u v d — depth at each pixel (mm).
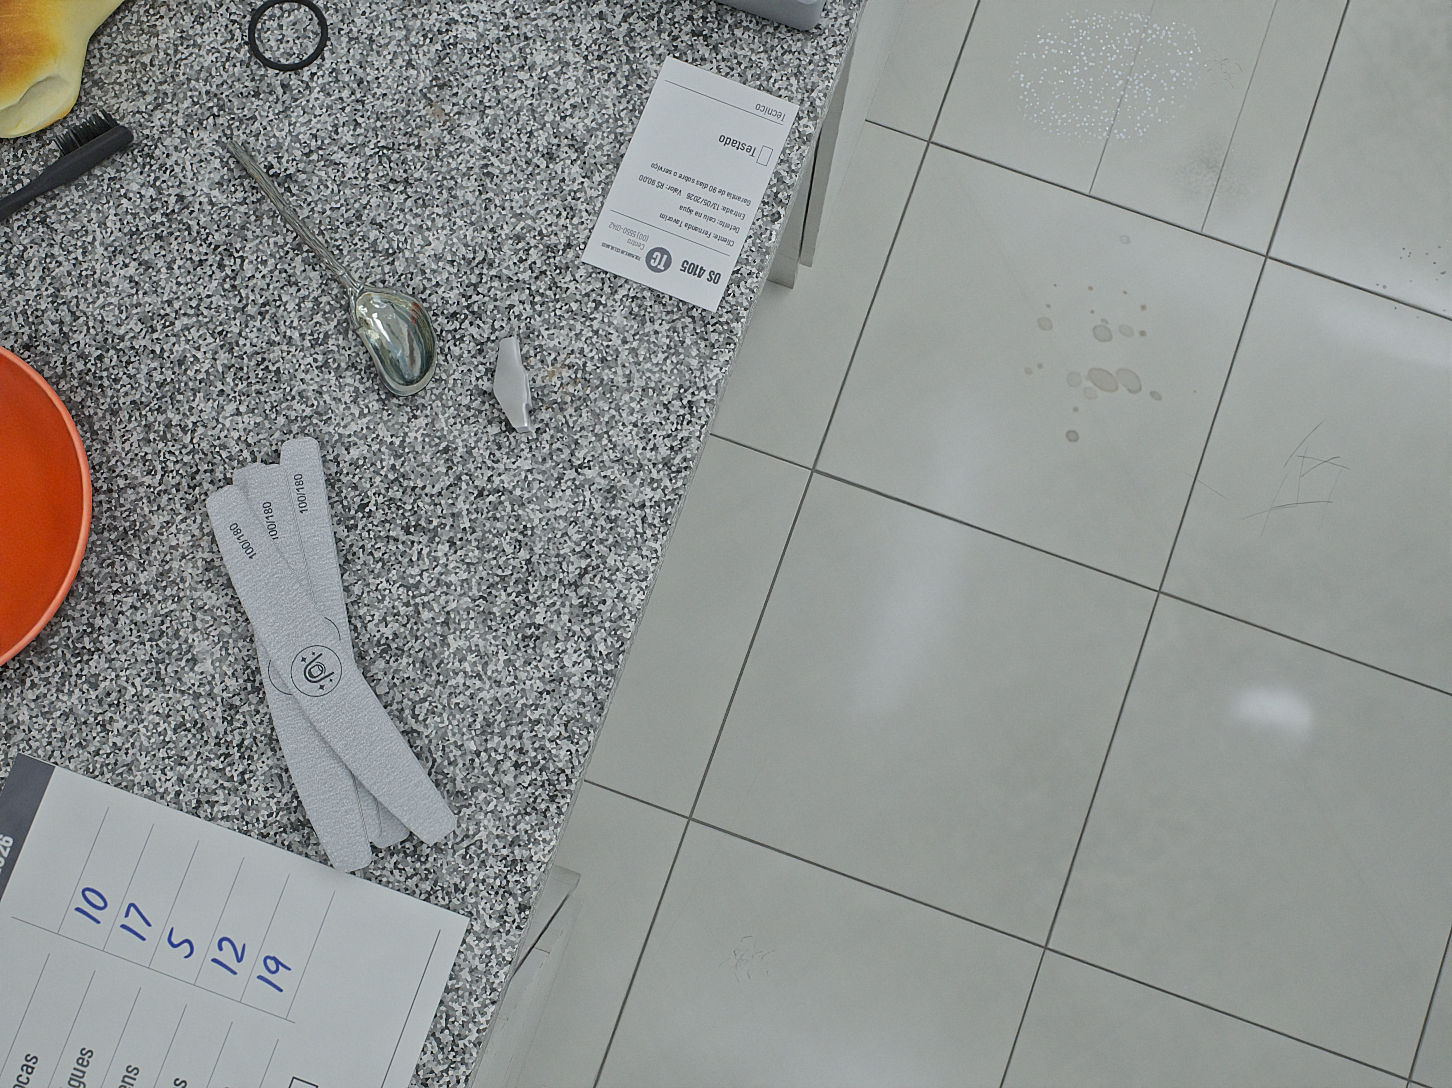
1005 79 1467
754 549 1407
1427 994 1355
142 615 500
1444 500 1414
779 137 521
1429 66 1470
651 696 1389
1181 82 1467
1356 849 1372
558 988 1355
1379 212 1450
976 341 1433
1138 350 1432
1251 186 1454
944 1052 1348
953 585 1404
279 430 508
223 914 486
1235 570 1406
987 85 1467
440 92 524
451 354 512
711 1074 1346
